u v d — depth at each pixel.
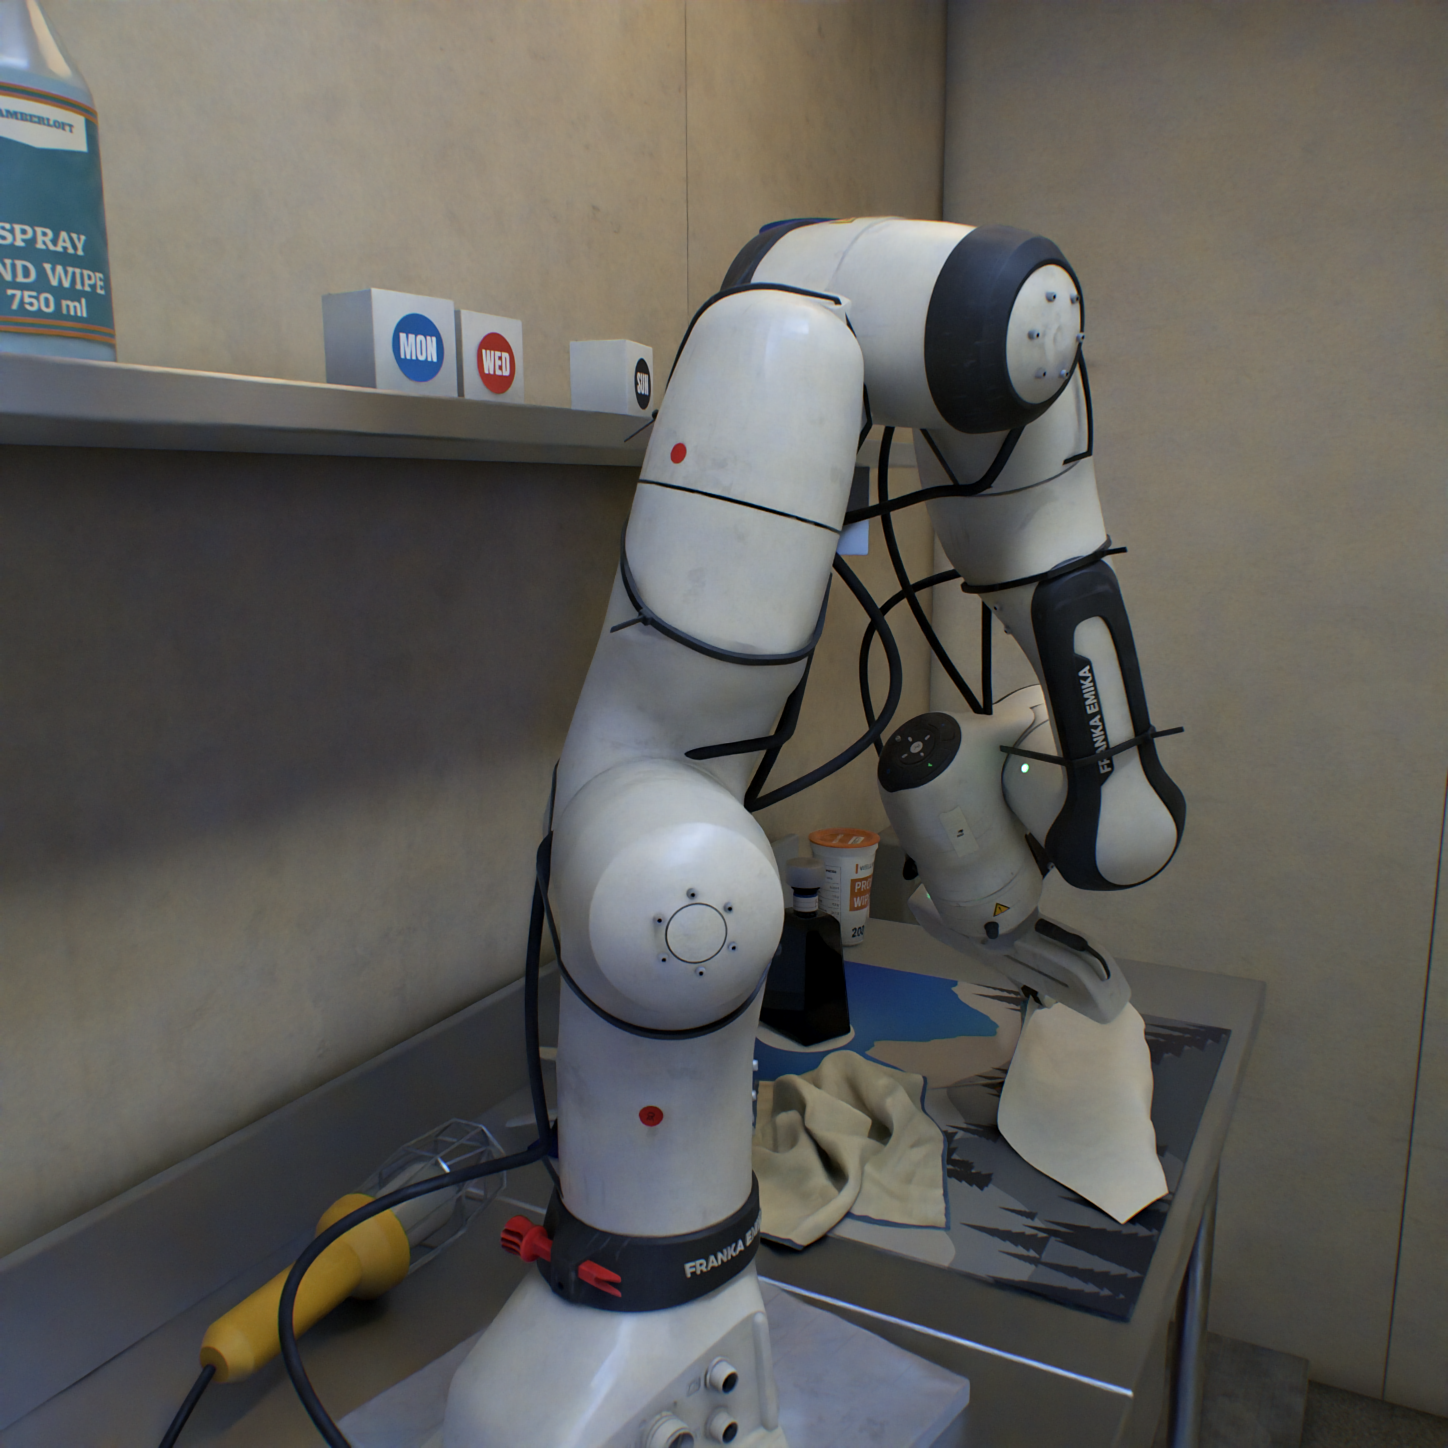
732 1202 0.706
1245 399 1.943
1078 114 1.988
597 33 1.230
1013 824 0.987
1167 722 2.074
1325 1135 2.063
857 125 1.782
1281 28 1.840
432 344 0.775
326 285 0.957
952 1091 1.191
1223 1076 1.227
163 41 0.820
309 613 0.969
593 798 0.658
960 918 1.011
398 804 1.074
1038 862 1.047
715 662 0.640
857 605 1.927
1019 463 0.782
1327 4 1.808
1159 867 0.898
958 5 2.045
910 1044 1.293
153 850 0.865
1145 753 0.858
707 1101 0.677
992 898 0.988
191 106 0.843
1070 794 0.874
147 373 0.556
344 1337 0.852
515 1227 0.708
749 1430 0.720
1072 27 1.971
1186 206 1.938
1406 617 1.889
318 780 0.992
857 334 0.676
